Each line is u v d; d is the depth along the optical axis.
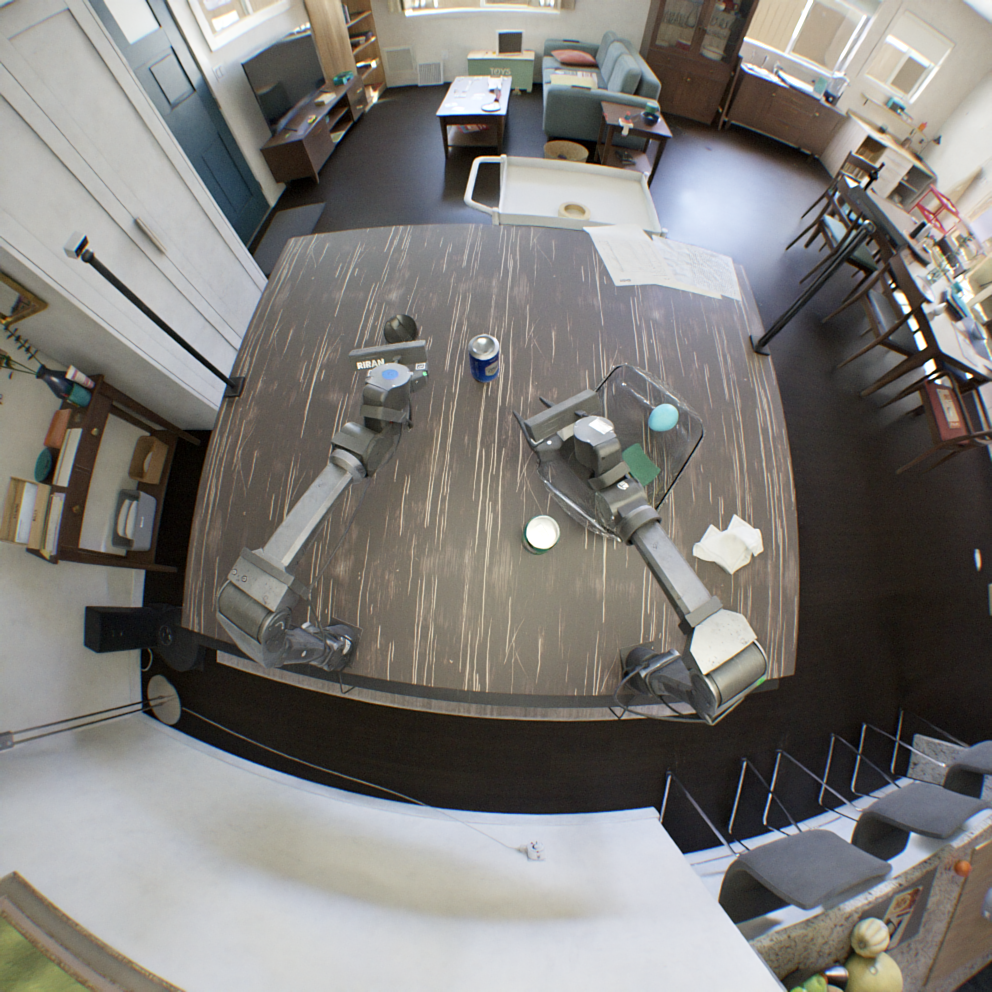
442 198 2.227
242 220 2.010
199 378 1.375
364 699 1.480
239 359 0.935
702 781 1.364
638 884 0.824
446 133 2.139
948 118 1.455
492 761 1.421
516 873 0.933
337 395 0.900
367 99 2.677
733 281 1.017
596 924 0.655
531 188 1.180
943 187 1.906
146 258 0.905
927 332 1.254
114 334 0.854
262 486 0.843
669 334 0.952
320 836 0.983
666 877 0.836
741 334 0.962
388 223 2.163
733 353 0.943
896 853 0.635
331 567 0.799
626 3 1.808
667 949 0.511
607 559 0.807
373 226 2.160
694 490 0.845
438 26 2.205
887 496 1.717
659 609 0.780
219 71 1.158
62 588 1.012
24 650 0.751
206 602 0.768
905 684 1.405
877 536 1.655
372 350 0.572
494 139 2.277
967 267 1.833
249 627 0.370
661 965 0.460
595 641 0.764
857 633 1.517
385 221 2.170
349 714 1.463
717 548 0.794
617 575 0.799
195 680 1.458
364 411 0.514
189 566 0.789
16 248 0.406
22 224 0.399
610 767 1.407
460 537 0.818
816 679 1.468
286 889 0.655
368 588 0.789
